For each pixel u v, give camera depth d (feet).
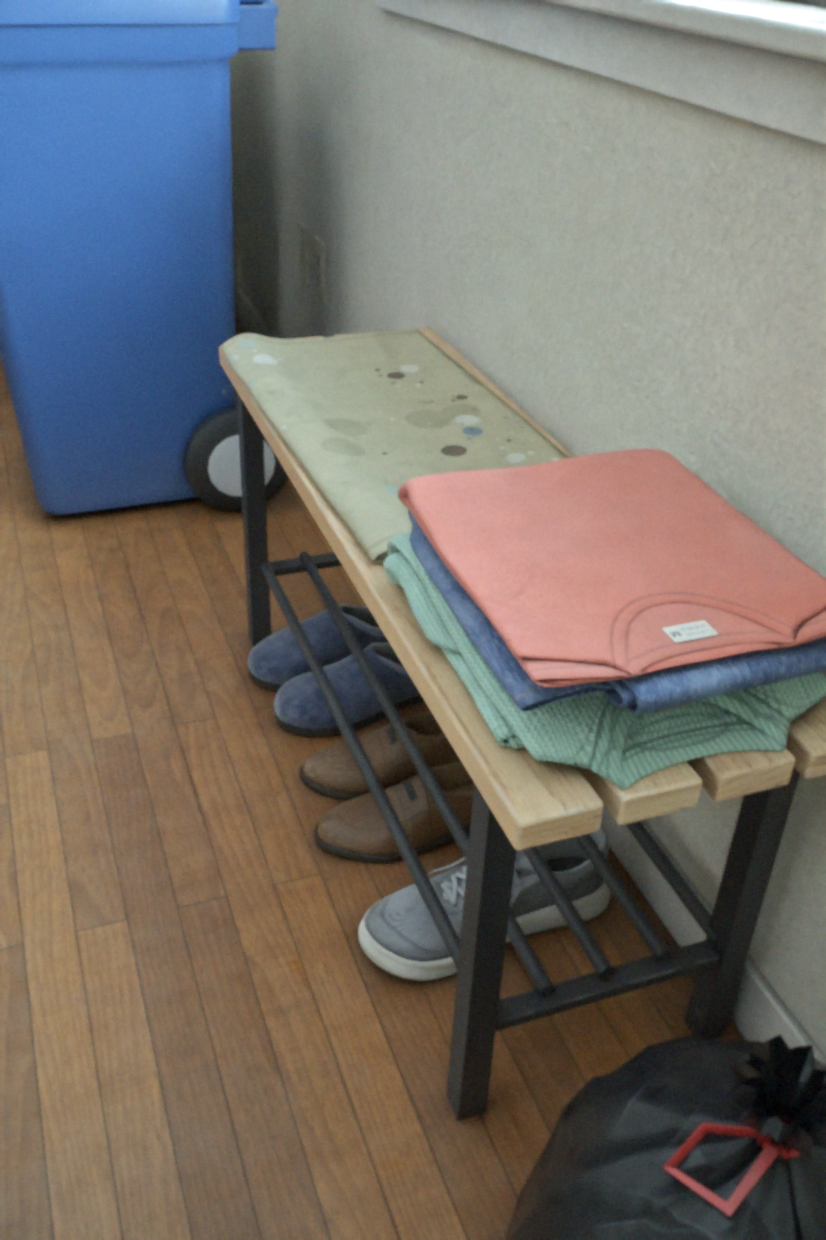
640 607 2.785
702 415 3.556
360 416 4.456
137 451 6.601
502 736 2.775
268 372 4.711
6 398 8.273
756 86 2.999
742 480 3.413
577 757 2.702
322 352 5.028
